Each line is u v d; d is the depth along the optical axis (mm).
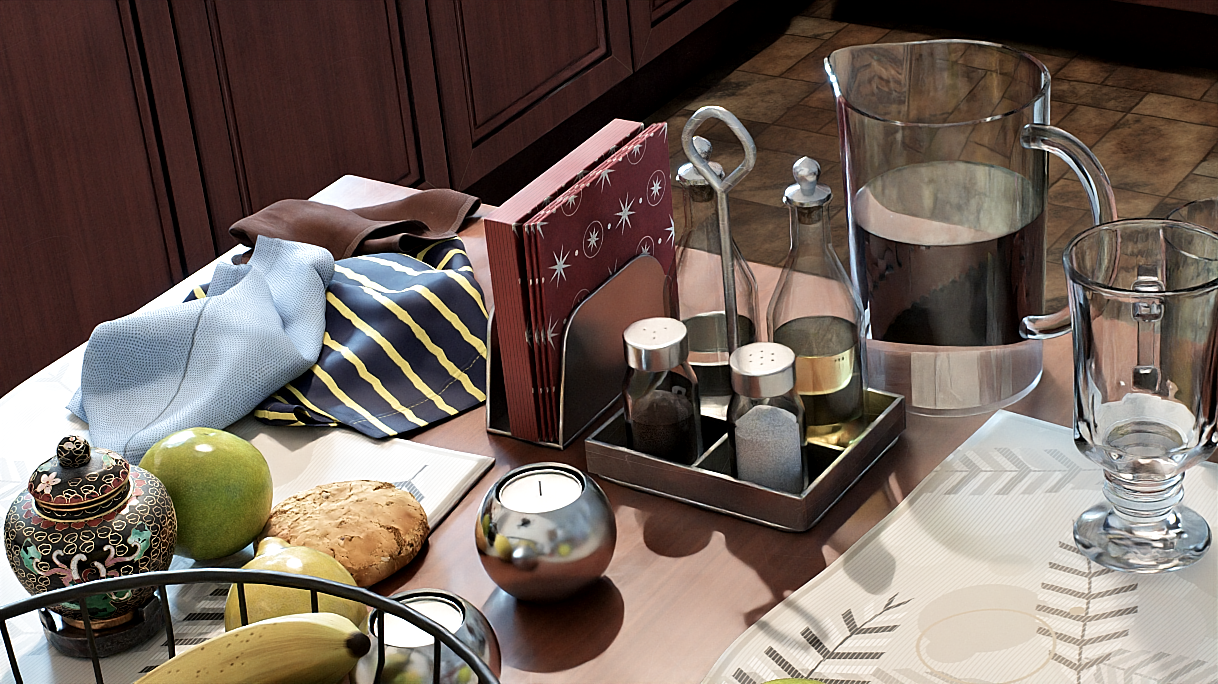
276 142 2732
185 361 1332
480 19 2999
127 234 2566
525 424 1279
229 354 1323
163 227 2611
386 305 1359
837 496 1209
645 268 1313
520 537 1129
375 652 1053
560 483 1156
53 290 2494
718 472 1232
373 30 2833
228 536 1183
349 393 1333
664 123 1306
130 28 2506
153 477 1155
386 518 1200
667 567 1178
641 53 3302
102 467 1127
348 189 1572
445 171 2992
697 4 3395
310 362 1338
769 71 3526
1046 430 1245
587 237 1261
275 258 1436
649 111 3428
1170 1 3314
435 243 1460
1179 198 3072
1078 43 3490
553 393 1265
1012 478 1211
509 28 3052
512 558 1132
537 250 1225
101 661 1150
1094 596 1123
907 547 1166
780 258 3032
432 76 2932
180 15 2556
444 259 1444
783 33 3641
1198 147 3190
